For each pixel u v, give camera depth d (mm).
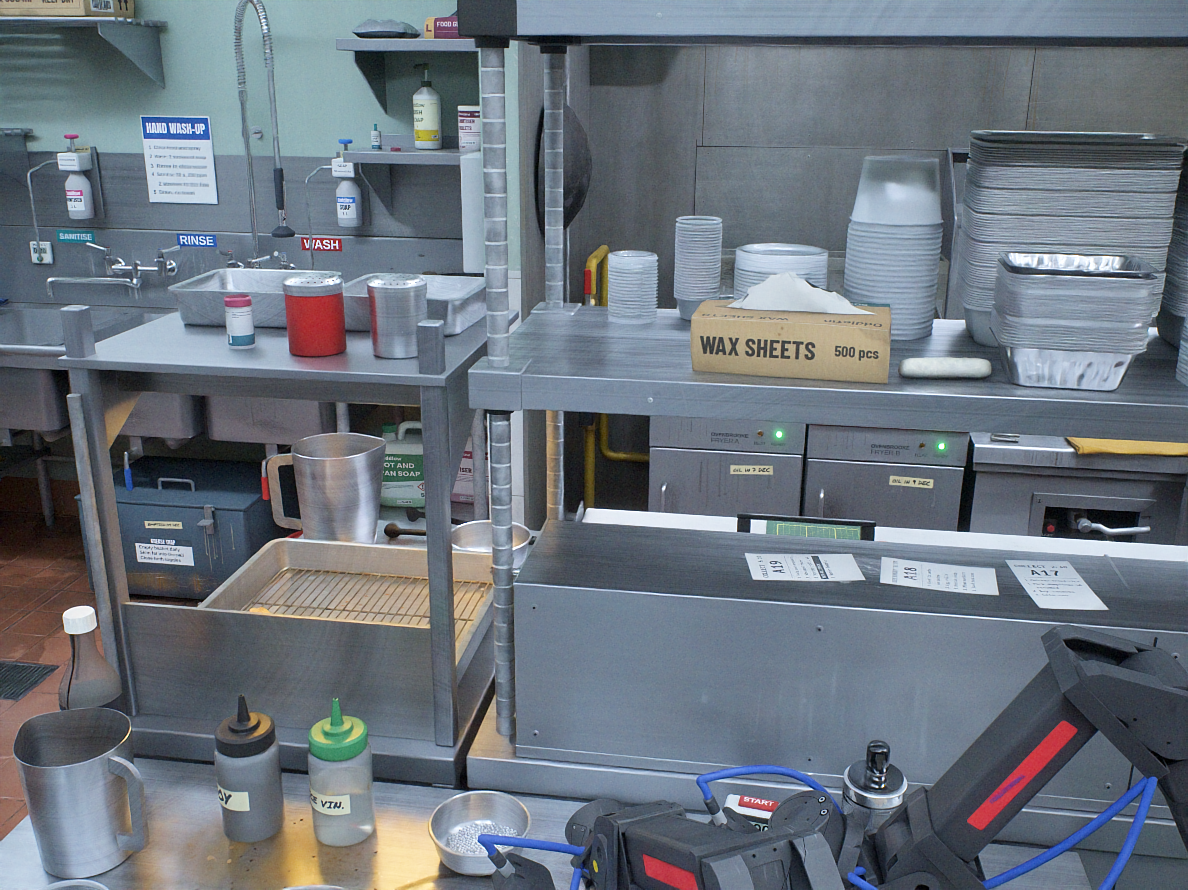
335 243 3984
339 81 3840
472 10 1125
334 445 2047
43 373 3647
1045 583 1303
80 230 4115
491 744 1389
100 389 1359
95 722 1270
